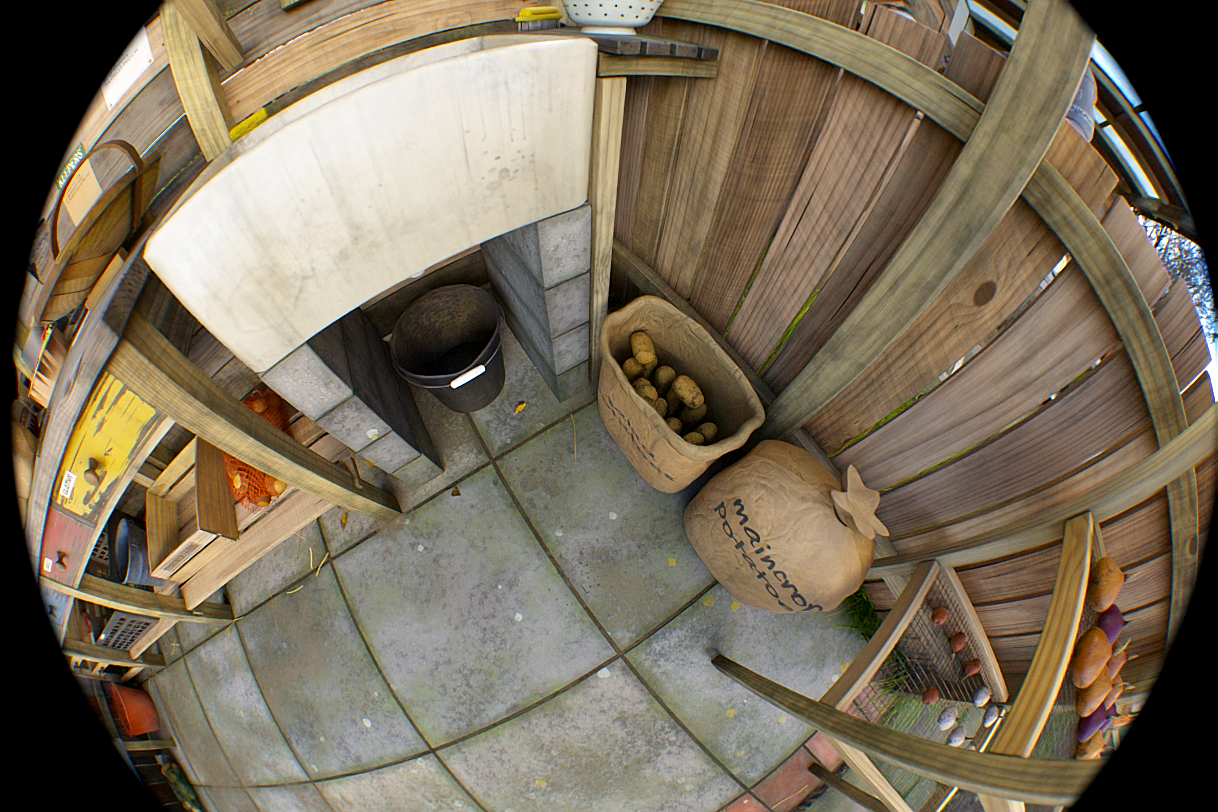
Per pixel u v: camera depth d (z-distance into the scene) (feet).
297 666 1.758
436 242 1.256
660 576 2.622
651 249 2.772
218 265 0.595
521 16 1.137
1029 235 0.548
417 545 2.551
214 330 0.723
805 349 1.977
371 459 2.055
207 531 1.282
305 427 2.178
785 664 2.266
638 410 2.183
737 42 1.064
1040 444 0.773
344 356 1.625
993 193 0.523
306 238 0.829
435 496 2.773
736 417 2.383
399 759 1.568
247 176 0.494
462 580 2.469
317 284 0.993
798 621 2.449
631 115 1.991
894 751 0.496
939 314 1.109
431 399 3.188
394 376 2.758
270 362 1.032
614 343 2.584
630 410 2.317
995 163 0.454
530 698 2.071
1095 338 0.395
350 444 1.807
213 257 0.560
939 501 1.454
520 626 2.351
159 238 0.320
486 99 0.870
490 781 1.625
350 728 1.600
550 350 2.569
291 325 1.015
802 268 1.692
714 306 2.516
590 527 2.773
